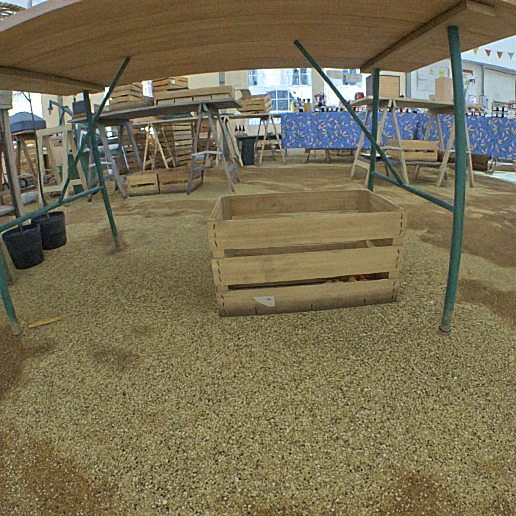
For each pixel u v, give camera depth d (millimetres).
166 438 424
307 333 705
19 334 635
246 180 3034
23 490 274
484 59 5348
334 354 627
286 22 608
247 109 4457
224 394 527
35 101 4826
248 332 717
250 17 568
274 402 507
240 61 968
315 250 1060
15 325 628
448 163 2446
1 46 421
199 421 464
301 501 325
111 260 1163
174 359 619
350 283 777
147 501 312
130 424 444
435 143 2468
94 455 371
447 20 478
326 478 358
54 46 526
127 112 2172
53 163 2461
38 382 505
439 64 5600
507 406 421
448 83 2129
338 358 614
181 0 448
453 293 622
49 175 4486
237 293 761
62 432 401
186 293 905
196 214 1818
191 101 2150
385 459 377
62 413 441
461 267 984
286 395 523
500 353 556
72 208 2242
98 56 682
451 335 645
